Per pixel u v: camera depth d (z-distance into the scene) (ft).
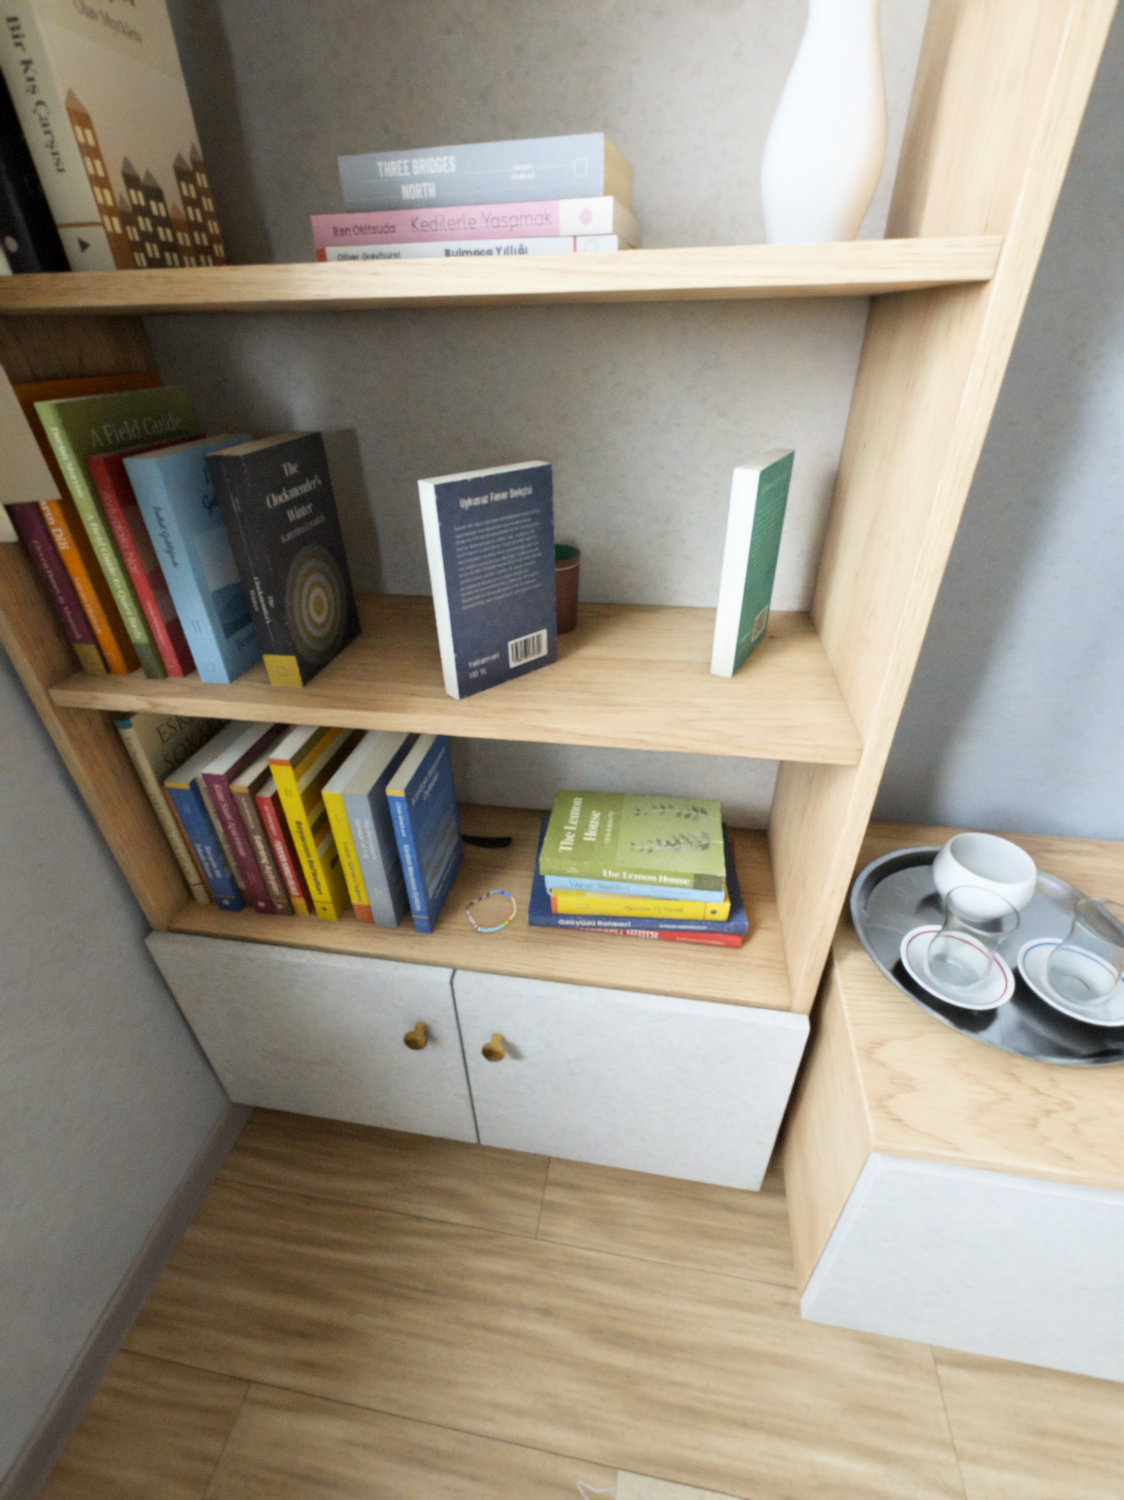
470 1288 2.757
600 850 2.370
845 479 2.033
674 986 2.295
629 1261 2.825
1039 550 2.214
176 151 1.590
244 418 2.376
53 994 2.245
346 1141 3.264
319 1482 2.301
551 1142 2.859
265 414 2.356
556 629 2.032
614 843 2.400
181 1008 2.762
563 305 2.028
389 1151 3.221
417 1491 2.279
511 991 2.319
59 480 1.794
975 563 2.270
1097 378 1.939
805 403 2.062
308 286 1.300
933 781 2.758
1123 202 1.731
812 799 2.149
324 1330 2.650
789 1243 2.868
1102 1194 1.616
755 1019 2.195
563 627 2.258
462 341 2.127
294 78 1.842
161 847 2.519
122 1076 2.574
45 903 2.190
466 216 1.403
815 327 1.953
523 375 2.151
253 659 2.115
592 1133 2.759
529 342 2.097
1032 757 2.625
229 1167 3.173
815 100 1.305
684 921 2.384
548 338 2.082
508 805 3.167
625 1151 2.795
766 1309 2.679
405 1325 2.659
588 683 1.964
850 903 2.257
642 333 2.033
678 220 1.871
